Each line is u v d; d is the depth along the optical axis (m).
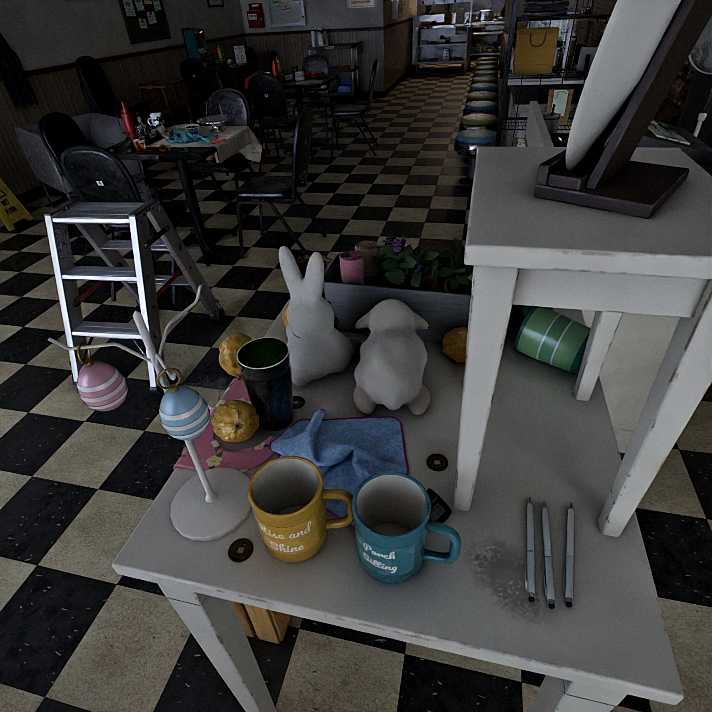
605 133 0.401
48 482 1.798
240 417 0.664
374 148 5.544
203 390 2.185
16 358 2.469
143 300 2.001
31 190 4.574
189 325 2.641
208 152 2.803
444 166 4.824
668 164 0.491
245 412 0.667
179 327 2.630
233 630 0.749
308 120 2.896
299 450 0.661
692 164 0.487
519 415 0.720
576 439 0.676
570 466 0.639
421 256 0.797
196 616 0.662
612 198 0.391
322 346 0.762
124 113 2.925
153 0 5.931
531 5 2.713
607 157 0.391
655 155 0.519
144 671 1.265
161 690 1.228
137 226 1.919
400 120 6.722
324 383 0.804
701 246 0.338
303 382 0.780
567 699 0.540
